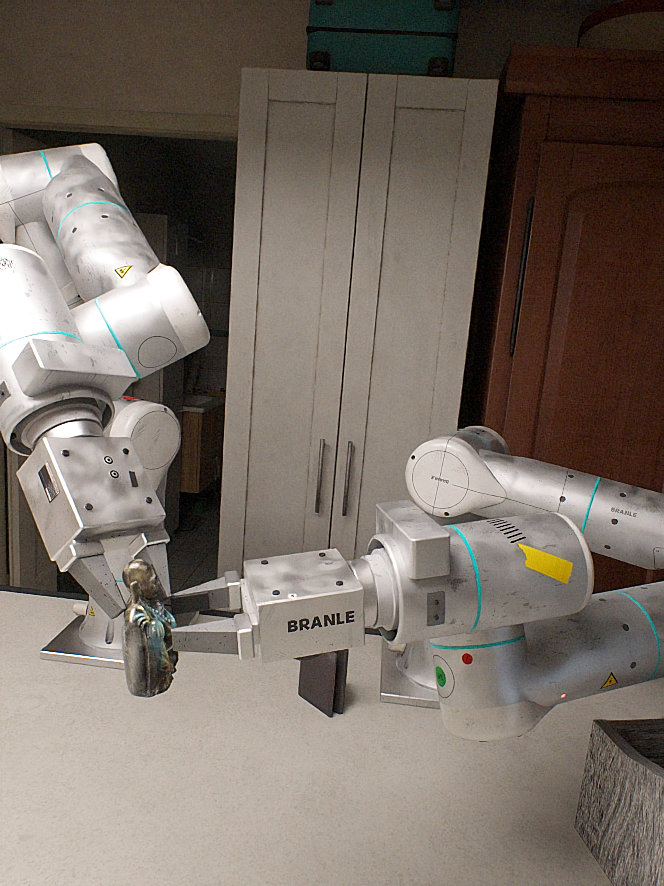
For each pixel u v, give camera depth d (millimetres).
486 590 541
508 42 2002
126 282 693
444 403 1635
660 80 1461
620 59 1432
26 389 527
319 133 1550
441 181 1544
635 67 1446
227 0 2058
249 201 1588
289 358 1660
